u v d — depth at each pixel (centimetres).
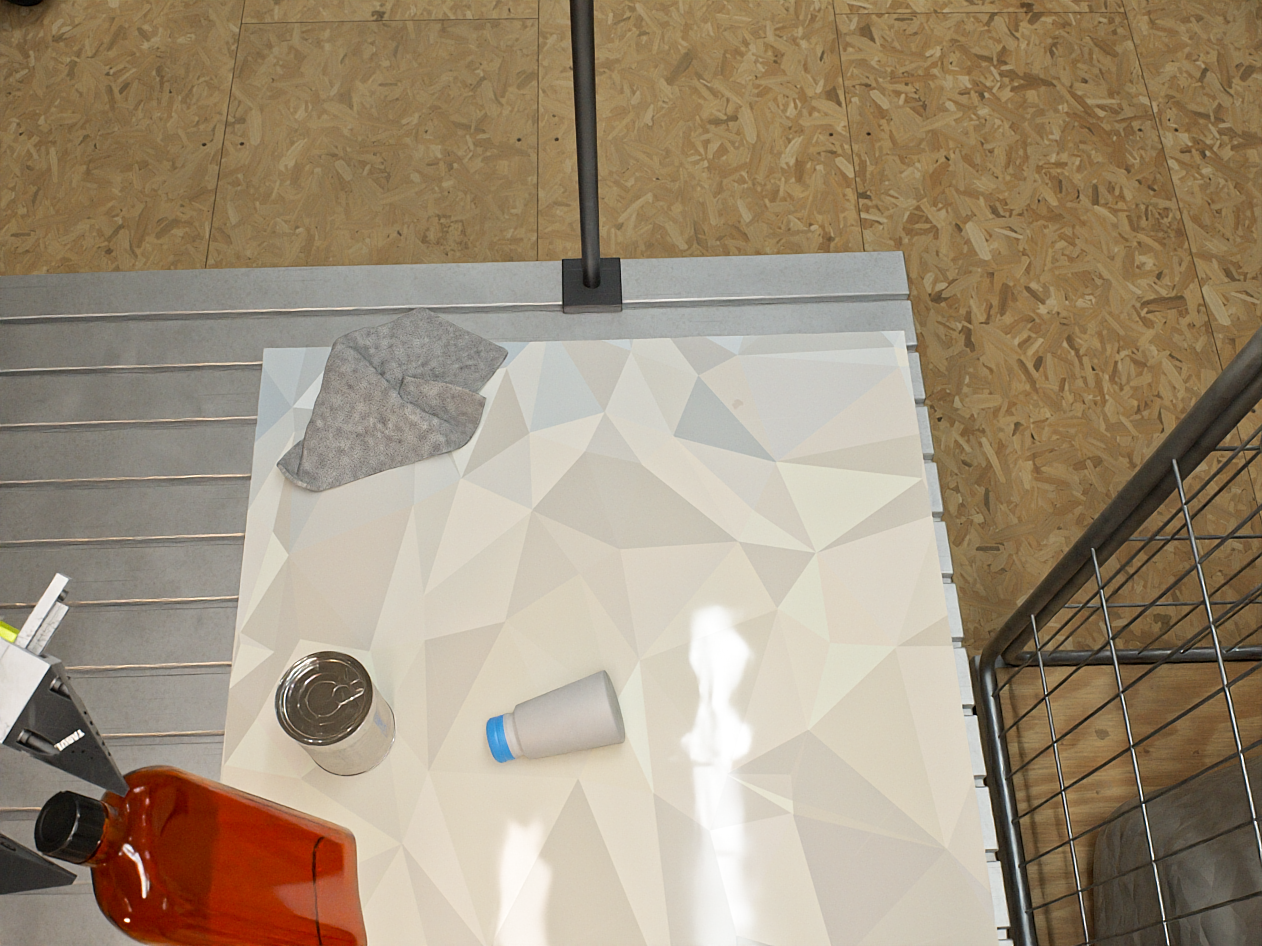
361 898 100.8
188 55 242.4
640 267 127.2
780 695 108.2
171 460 117.4
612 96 238.8
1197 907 126.5
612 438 118.8
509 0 249.1
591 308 124.0
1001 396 211.6
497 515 115.2
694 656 109.6
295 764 105.3
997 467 205.9
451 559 113.3
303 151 232.5
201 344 122.9
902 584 112.7
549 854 102.4
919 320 217.9
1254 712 171.3
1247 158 233.9
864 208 228.1
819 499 116.2
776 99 238.8
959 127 236.2
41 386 120.7
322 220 225.9
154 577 112.4
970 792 104.9
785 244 224.6
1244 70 243.4
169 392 120.5
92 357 122.1
